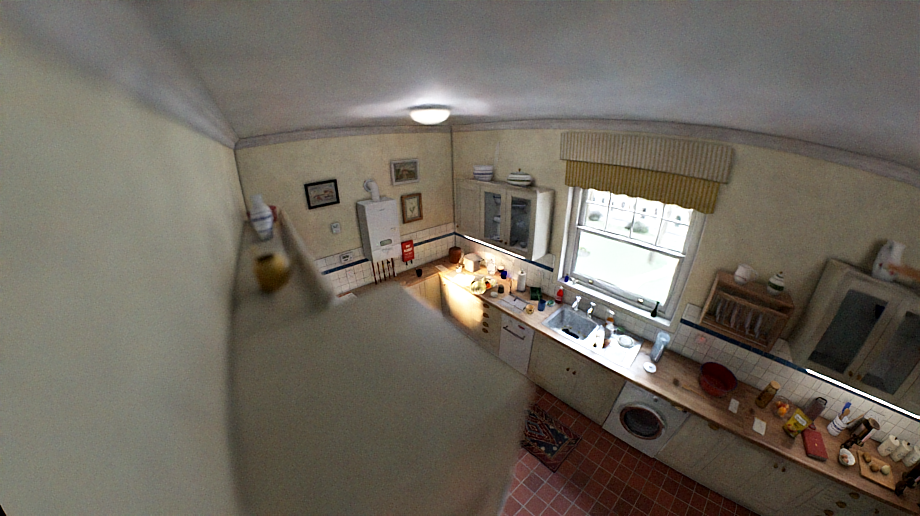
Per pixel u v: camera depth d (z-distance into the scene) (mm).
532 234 2631
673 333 2016
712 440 1362
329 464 344
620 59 572
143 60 230
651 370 1865
